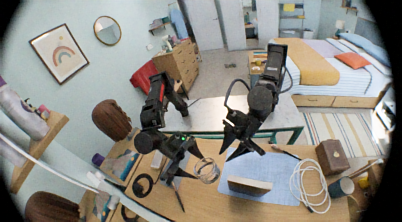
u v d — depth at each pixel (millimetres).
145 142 306
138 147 309
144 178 630
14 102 138
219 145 666
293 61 1264
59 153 494
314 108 1344
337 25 1395
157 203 510
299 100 1348
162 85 504
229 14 2743
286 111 669
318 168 387
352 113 1009
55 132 230
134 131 946
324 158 366
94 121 635
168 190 551
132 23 1517
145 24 1759
